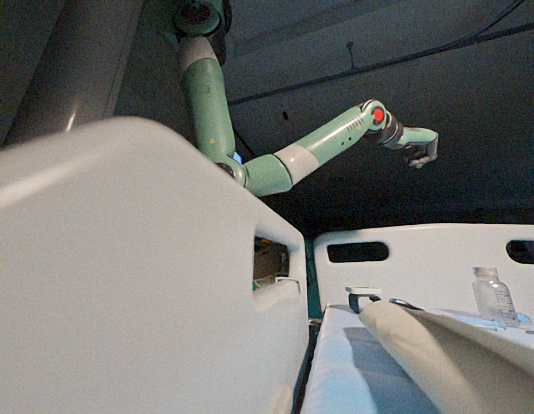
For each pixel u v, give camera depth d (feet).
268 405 0.748
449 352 0.618
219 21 1.628
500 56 5.171
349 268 2.759
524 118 7.355
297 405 4.130
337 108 6.914
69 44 1.189
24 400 0.185
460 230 2.478
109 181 0.273
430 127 7.942
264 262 10.287
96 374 0.240
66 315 0.218
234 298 0.572
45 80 1.101
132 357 0.283
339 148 1.445
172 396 0.342
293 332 1.232
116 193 0.281
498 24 4.481
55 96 1.091
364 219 23.270
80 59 1.195
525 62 5.313
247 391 0.600
